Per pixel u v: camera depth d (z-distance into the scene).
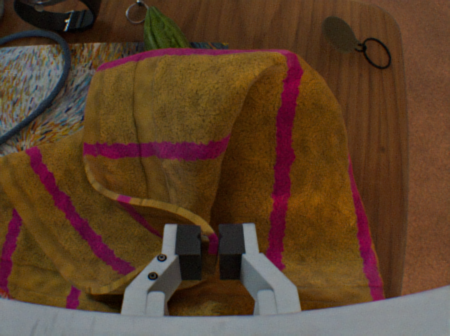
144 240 0.206
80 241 0.200
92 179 0.189
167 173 0.198
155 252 0.201
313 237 0.198
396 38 0.281
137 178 0.209
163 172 0.201
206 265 0.132
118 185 0.203
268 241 0.195
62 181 0.213
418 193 0.750
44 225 0.200
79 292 0.182
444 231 0.715
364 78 0.264
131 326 0.087
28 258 0.198
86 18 0.267
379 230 0.221
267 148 0.193
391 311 0.089
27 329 0.081
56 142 0.223
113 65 0.221
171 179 0.197
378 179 0.234
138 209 0.168
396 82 0.264
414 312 0.087
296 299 0.103
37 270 0.194
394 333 0.082
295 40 0.275
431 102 0.841
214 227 0.205
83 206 0.212
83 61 0.263
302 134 0.197
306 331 0.086
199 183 0.185
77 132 0.226
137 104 0.202
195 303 0.150
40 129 0.241
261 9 0.286
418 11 0.959
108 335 0.084
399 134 0.248
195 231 0.132
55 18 0.271
